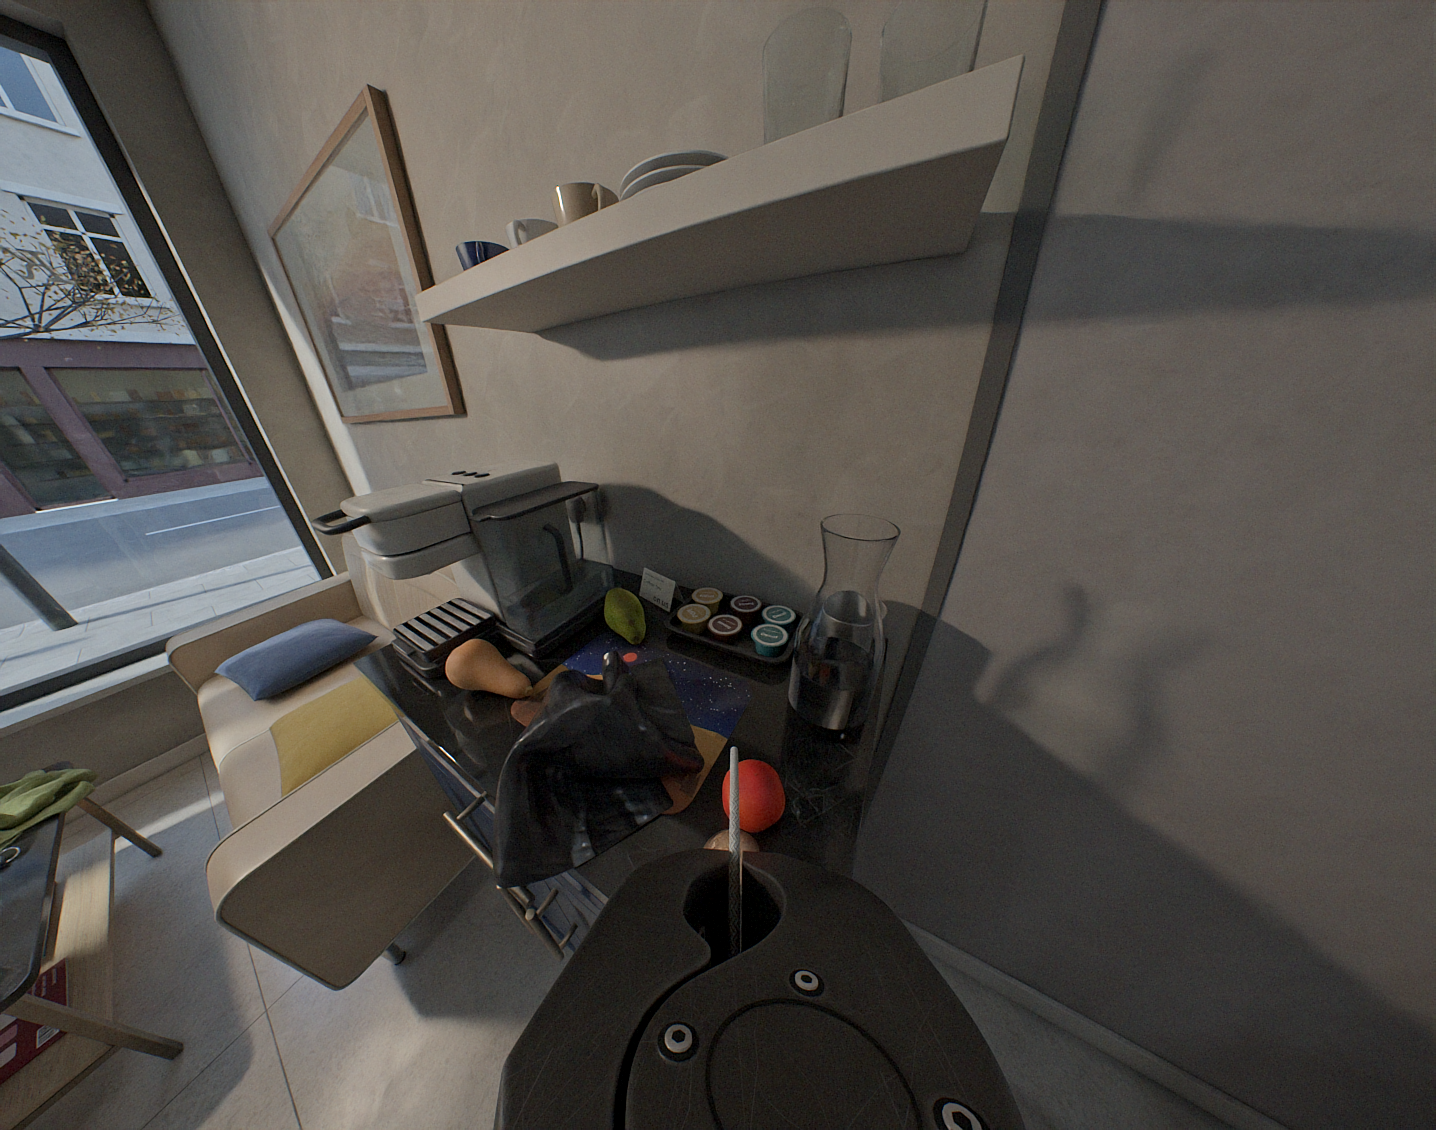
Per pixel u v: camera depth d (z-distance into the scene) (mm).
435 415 895
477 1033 688
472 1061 653
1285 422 264
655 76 392
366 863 649
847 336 409
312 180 784
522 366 702
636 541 731
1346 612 282
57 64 867
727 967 53
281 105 774
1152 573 346
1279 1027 443
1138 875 469
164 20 900
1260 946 418
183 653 1077
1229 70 216
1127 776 430
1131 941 513
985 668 476
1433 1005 345
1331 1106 445
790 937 60
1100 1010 597
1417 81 185
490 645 456
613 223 300
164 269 1095
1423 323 214
